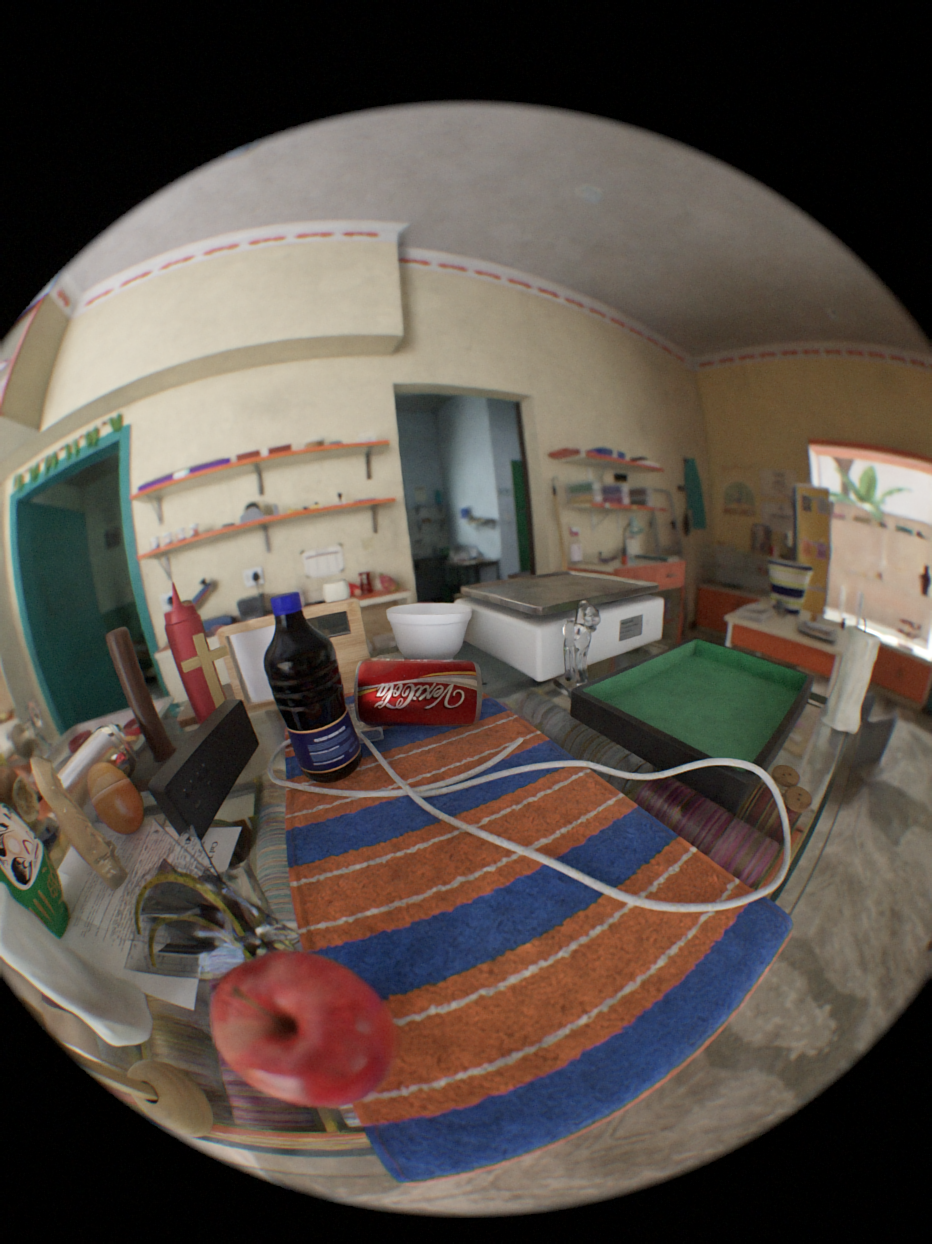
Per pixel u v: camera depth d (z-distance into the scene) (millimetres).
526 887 172
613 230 738
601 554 2377
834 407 1213
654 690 370
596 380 1979
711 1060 257
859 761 995
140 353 617
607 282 1363
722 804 197
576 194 466
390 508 1717
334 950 134
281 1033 53
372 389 1445
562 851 194
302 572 1618
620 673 366
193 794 212
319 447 1295
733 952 94
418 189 485
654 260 937
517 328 1608
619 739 293
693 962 100
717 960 95
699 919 123
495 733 334
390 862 198
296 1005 61
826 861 677
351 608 420
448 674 318
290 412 1312
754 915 108
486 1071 70
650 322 1822
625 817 211
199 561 1350
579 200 518
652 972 104
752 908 113
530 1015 97
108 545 2979
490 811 237
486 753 305
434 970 126
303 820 235
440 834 220
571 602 400
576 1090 52
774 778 203
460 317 1446
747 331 1380
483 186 482
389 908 164
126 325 459
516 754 299
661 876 159
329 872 188
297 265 769
